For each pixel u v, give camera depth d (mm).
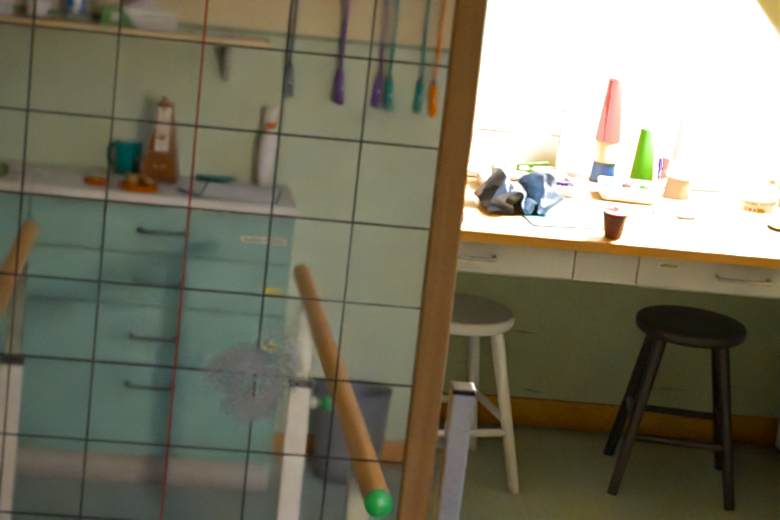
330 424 2627
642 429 5997
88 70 2503
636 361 5691
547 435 5911
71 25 2489
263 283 2579
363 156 2555
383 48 2528
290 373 2605
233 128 2533
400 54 2532
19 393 2582
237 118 2531
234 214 2557
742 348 5966
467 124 2547
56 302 2561
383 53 2530
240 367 2598
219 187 2548
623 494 5531
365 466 2643
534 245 5037
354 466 2642
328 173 2556
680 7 5685
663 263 5118
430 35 2530
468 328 5285
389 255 2585
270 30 2511
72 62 2499
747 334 5956
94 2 2486
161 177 2539
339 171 2557
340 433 2630
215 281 2573
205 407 2607
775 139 5807
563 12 5661
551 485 5534
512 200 5215
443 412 5932
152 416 2604
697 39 5712
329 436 2629
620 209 5116
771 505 5580
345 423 2628
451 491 2650
